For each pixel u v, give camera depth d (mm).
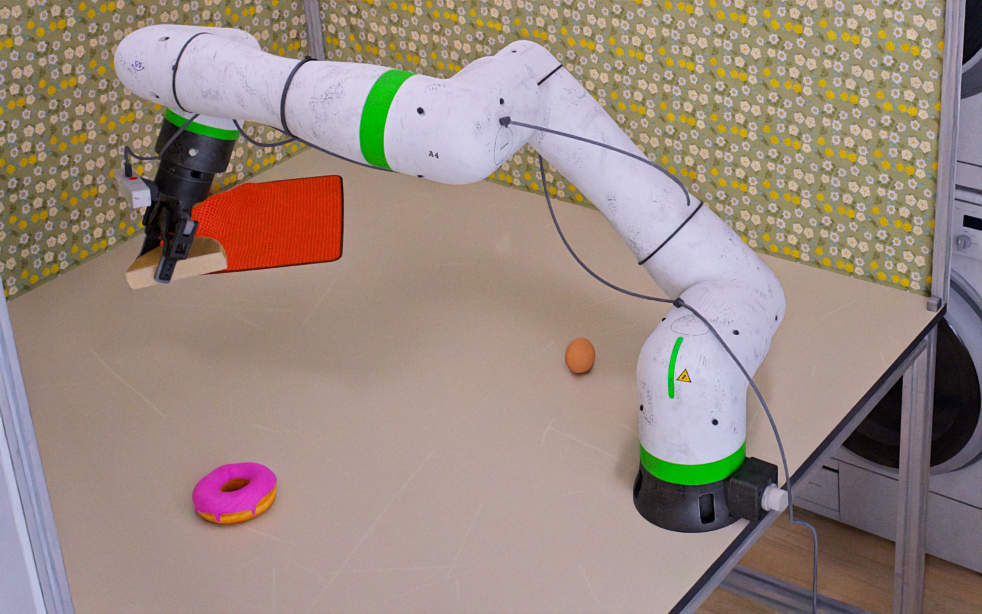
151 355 2372
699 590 1901
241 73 1985
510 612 1843
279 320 2462
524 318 2458
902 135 2420
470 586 1886
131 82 2028
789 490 1925
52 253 2581
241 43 2160
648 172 2083
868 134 2451
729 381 1918
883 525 3282
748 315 1999
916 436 2553
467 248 2673
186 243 2175
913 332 2406
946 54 2309
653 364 1908
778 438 1882
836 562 3258
